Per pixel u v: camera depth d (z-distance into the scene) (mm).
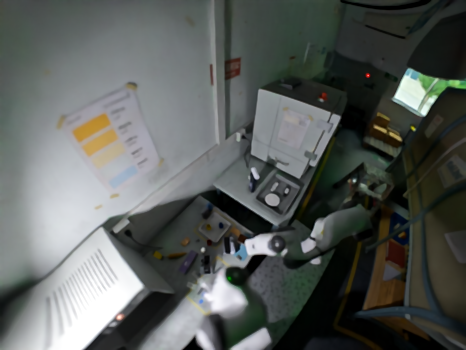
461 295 582
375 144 3165
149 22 447
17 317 363
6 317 365
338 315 1299
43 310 370
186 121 859
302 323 1283
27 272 406
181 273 919
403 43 2220
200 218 1180
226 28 737
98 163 557
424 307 649
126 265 538
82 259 518
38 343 332
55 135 375
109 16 328
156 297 797
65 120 388
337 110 986
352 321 1230
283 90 1156
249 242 703
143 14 410
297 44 1532
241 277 380
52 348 325
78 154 476
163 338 662
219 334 272
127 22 387
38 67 265
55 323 353
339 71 3585
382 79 3029
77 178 504
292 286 1049
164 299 796
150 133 707
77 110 411
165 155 848
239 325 300
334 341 1115
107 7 308
